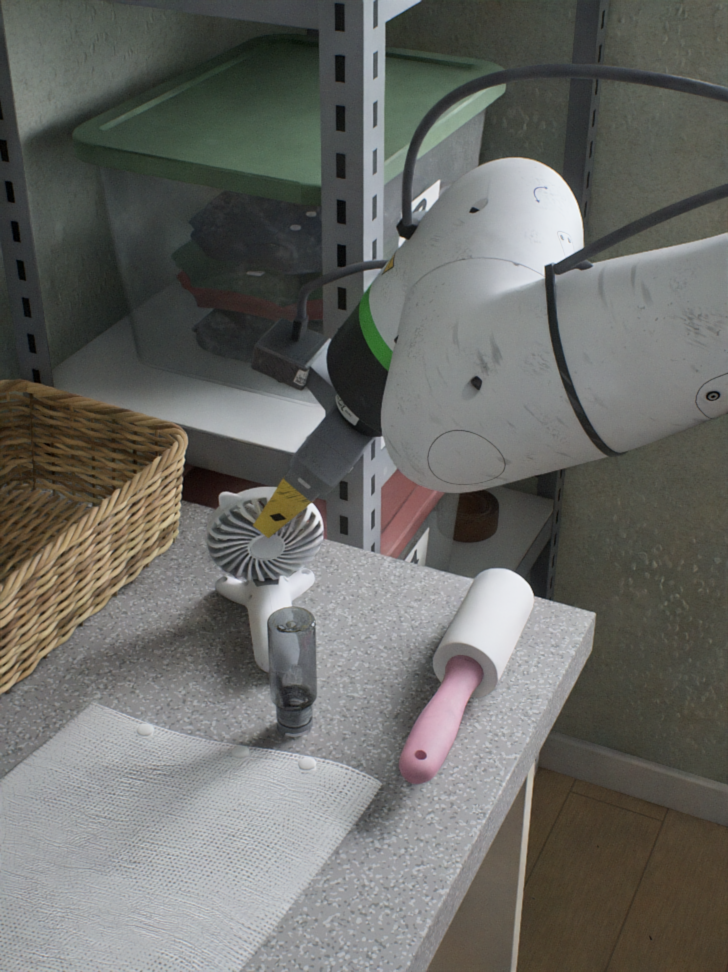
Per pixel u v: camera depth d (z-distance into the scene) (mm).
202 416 1337
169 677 1095
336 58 1064
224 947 881
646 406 721
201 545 1243
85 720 1053
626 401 721
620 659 2115
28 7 1295
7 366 1390
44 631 1090
